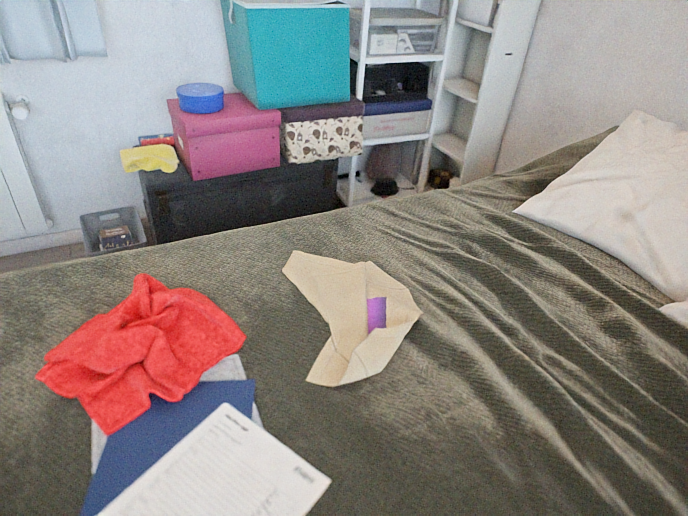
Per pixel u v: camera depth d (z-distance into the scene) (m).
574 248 1.223
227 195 1.803
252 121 1.669
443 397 0.809
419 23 1.894
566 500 0.673
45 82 1.729
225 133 1.649
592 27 1.647
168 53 1.855
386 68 2.220
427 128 2.334
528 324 0.972
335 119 1.819
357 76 1.926
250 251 1.120
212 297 0.980
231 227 1.892
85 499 0.629
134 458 0.680
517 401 0.799
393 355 0.879
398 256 1.147
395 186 2.373
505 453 0.731
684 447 0.742
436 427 0.759
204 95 1.605
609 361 0.903
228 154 1.698
